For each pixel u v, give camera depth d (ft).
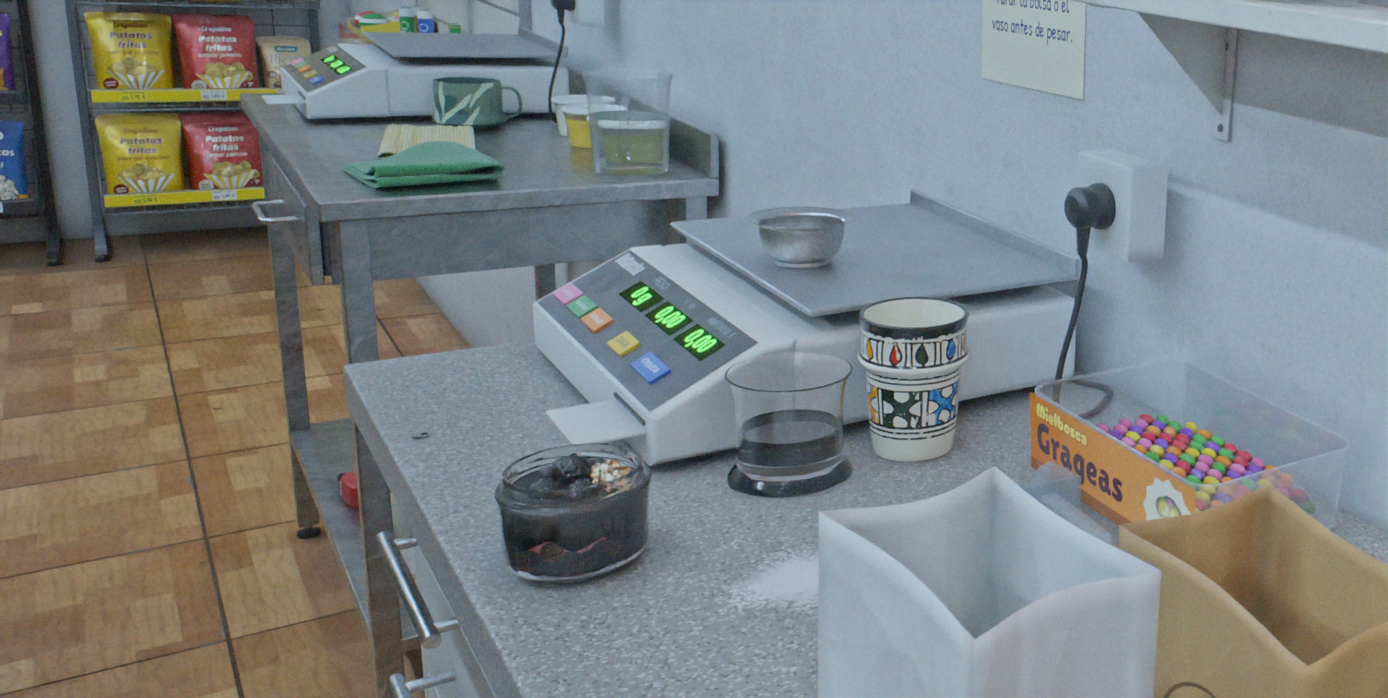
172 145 13.229
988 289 3.714
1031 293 3.934
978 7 4.460
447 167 5.670
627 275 3.850
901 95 4.942
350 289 5.407
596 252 6.382
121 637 6.821
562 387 3.645
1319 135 3.285
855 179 5.310
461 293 11.479
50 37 12.998
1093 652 1.429
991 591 1.725
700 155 6.403
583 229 6.318
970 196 4.625
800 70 5.613
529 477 2.691
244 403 9.836
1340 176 3.244
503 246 6.086
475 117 6.939
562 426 3.116
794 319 3.484
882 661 1.465
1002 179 4.451
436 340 11.513
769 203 6.014
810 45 5.512
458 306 11.633
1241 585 2.094
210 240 13.806
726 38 6.217
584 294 3.814
